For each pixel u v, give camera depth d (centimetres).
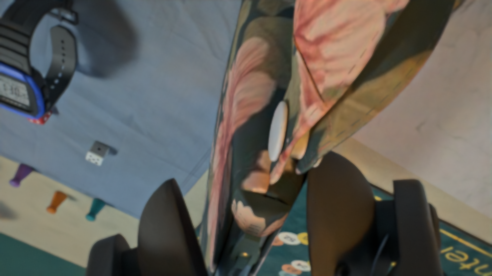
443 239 37.2
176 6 25.6
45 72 33.7
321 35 6.8
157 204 9.1
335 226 8.1
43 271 110.0
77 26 28.9
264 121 9.7
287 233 43.6
